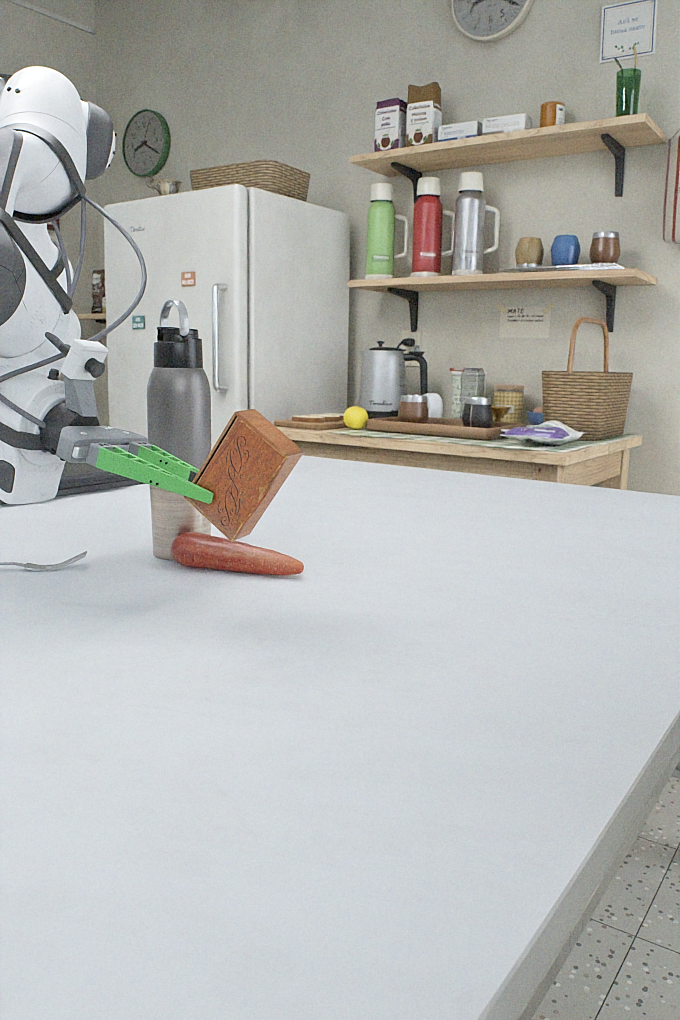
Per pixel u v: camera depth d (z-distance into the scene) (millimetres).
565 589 821
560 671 599
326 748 472
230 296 2162
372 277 2424
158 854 365
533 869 360
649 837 1571
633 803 439
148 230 2309
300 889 343
